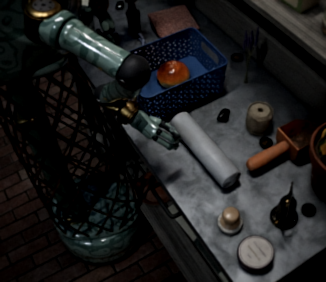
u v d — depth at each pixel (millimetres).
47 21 862
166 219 1767
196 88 1226
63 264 1903
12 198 2138
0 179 2215
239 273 956
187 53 1395
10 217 2069
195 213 1060
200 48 1339
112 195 1900
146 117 1049
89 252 1788
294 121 1143
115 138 2046
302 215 1034
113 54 856
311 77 1165
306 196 1065
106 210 1856
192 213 1060
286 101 1265
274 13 999
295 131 1177
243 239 978
